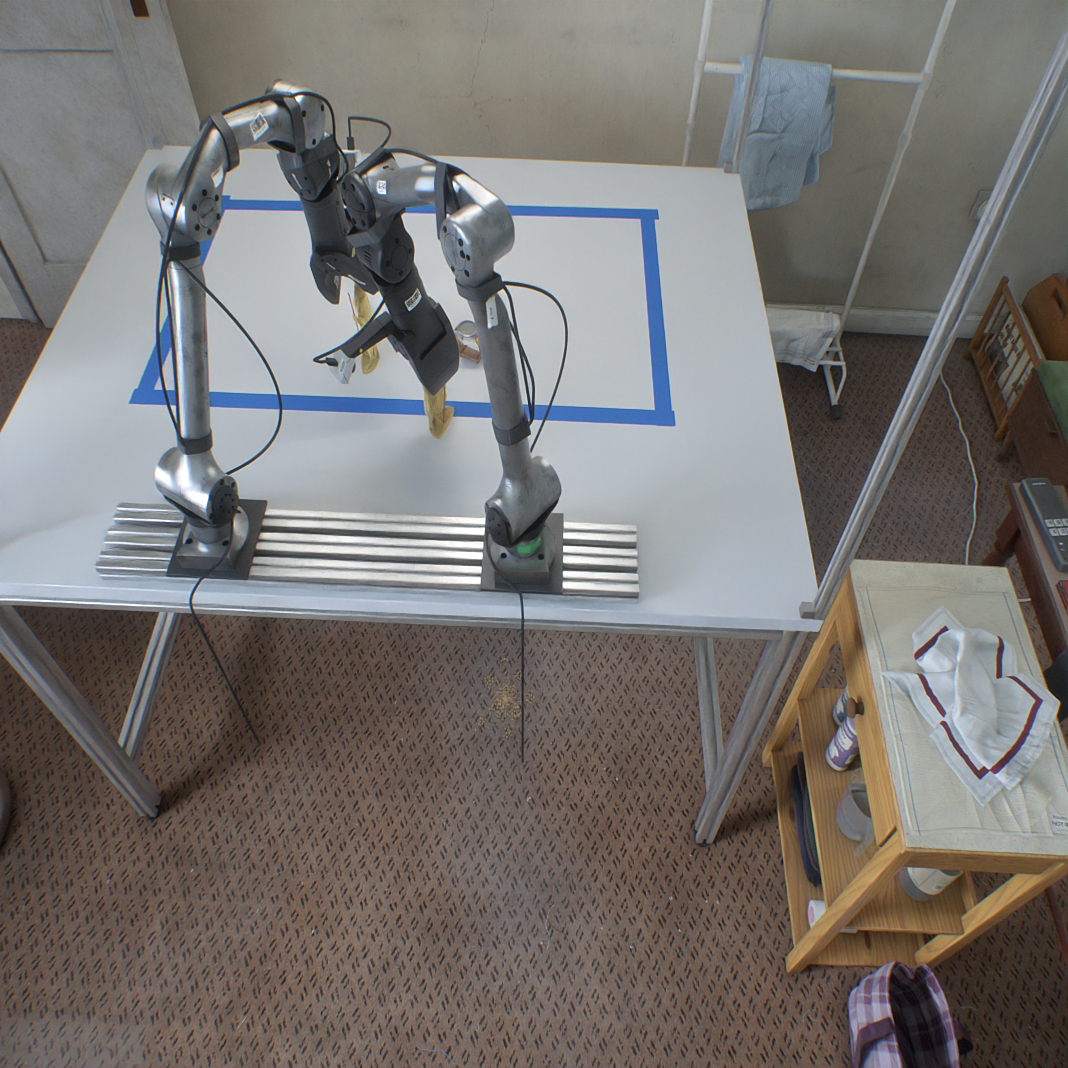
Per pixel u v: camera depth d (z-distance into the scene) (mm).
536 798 2015
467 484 1376
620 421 1461
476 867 1922
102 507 1334
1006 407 2712
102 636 2231
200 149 966
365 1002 1763
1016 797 1278
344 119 2511
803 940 1706
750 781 2049
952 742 1321
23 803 1979
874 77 2125
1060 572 1513
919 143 2482
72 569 1268
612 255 1718
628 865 1932
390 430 1438
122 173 2491
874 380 2836
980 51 2288
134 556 1246
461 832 1966
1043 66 2309
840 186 2593
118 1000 1754
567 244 1735
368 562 1249
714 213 1808
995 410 2703
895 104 2403
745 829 1983
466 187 924
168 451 1171
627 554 1267
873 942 1773
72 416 1441
